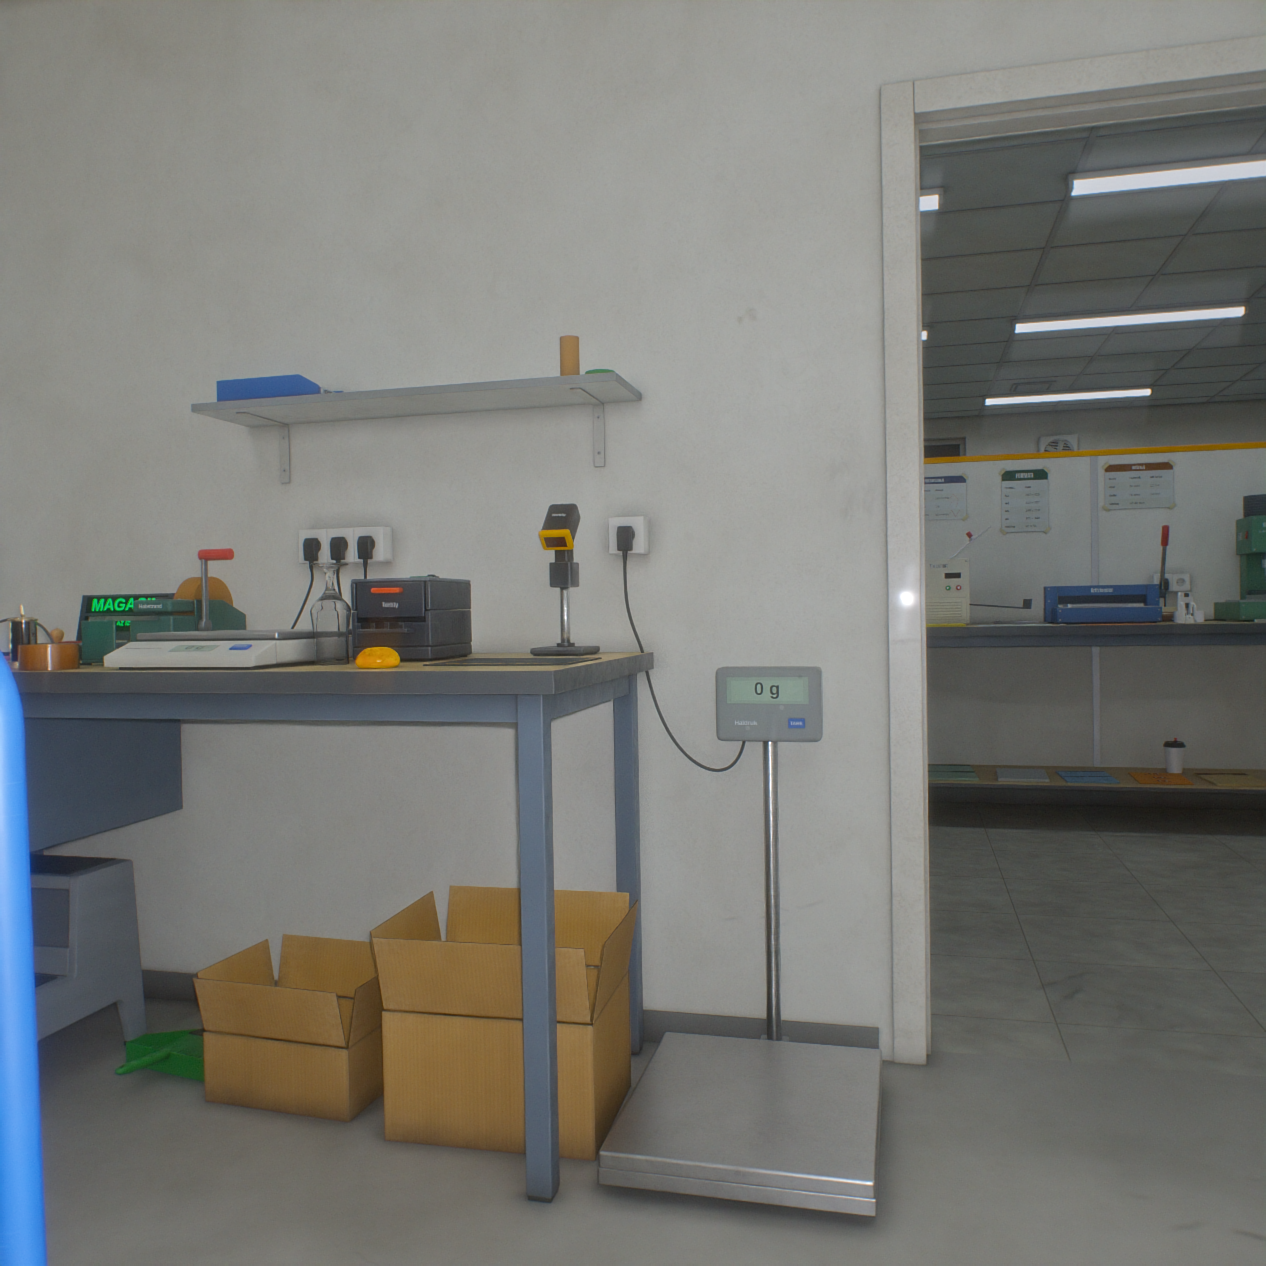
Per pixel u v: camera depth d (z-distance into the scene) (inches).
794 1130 71.31
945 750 206.15
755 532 91.34
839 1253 62.73
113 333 106.85
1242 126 145.01
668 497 93.15
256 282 102.75
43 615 109.57
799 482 90.34
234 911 104.66
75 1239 65.31
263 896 103.83
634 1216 66.98
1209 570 194.11
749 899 92.06
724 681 87.67
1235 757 193.63
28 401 109.54
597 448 94.45
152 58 105.16
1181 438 349.80
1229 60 81.21
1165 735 196.45
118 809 93.03
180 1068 88.46
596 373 85.54
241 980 88.62
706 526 92.37
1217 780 176.94
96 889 90.87
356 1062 81.13
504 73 96.13
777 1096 76.34
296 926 103.00
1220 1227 64.51
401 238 98.92
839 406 89.40
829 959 90.47
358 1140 77.27
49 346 108.78
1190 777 182.58
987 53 85.97
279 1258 63.12
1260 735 192.54
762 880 91.76
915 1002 88.33
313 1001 79.63
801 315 90.03
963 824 185.02
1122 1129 76.86
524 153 95.81
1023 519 201.68
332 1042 80.20
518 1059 74.88
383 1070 77.10
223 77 103.23
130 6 105.68
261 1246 64.36
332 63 100.33
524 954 68.64
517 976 73.91
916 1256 62.29
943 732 206.18
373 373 99.88
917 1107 80.90
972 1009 100.33
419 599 82.11
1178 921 126.63
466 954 74.27
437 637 83.20
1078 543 199.53
